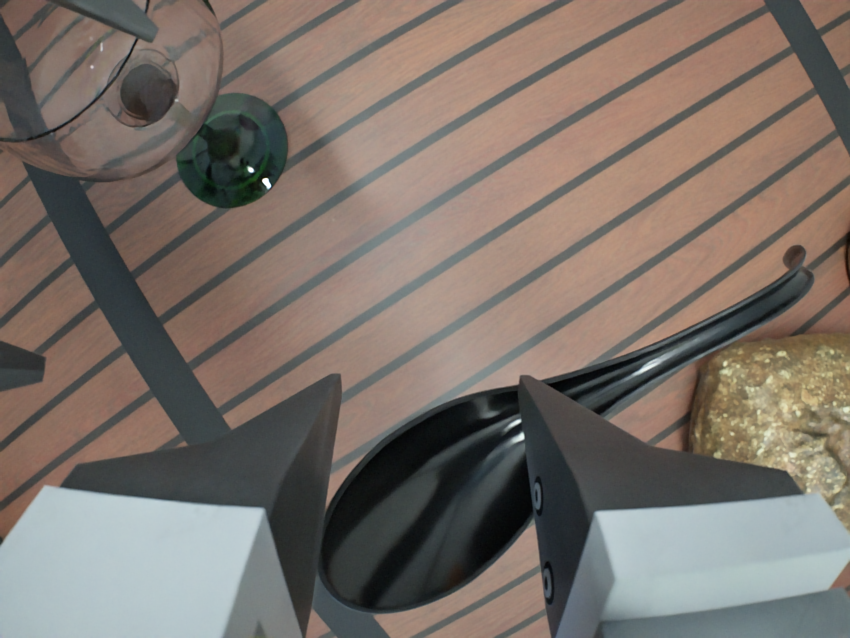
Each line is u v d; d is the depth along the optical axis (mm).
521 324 291
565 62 279
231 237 281
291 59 273
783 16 279
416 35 274
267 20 270
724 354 267
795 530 61
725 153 286
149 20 72
